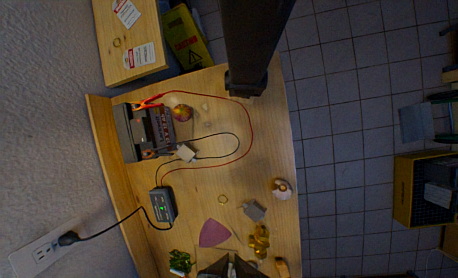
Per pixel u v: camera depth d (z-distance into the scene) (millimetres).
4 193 189
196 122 374
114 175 391
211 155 379
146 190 436
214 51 1188
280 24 81
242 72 152
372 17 925
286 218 363
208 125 369
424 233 1042
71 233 255
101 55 404
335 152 1113
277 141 342
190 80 362
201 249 429
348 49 992
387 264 1138
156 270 473
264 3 67
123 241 391
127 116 265
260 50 110
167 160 406
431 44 868
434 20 841
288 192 305
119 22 378
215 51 1187
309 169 1172
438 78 888
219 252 418
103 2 379
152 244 467
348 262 1208
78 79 338
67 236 246
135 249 407
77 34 343
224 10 74
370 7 918
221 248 414
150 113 290
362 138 1057
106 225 352
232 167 372
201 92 361
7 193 192
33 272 198
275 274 393
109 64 402
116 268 349
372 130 1035
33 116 241
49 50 276
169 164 407
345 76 1023
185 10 630
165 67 385
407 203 948
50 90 273
